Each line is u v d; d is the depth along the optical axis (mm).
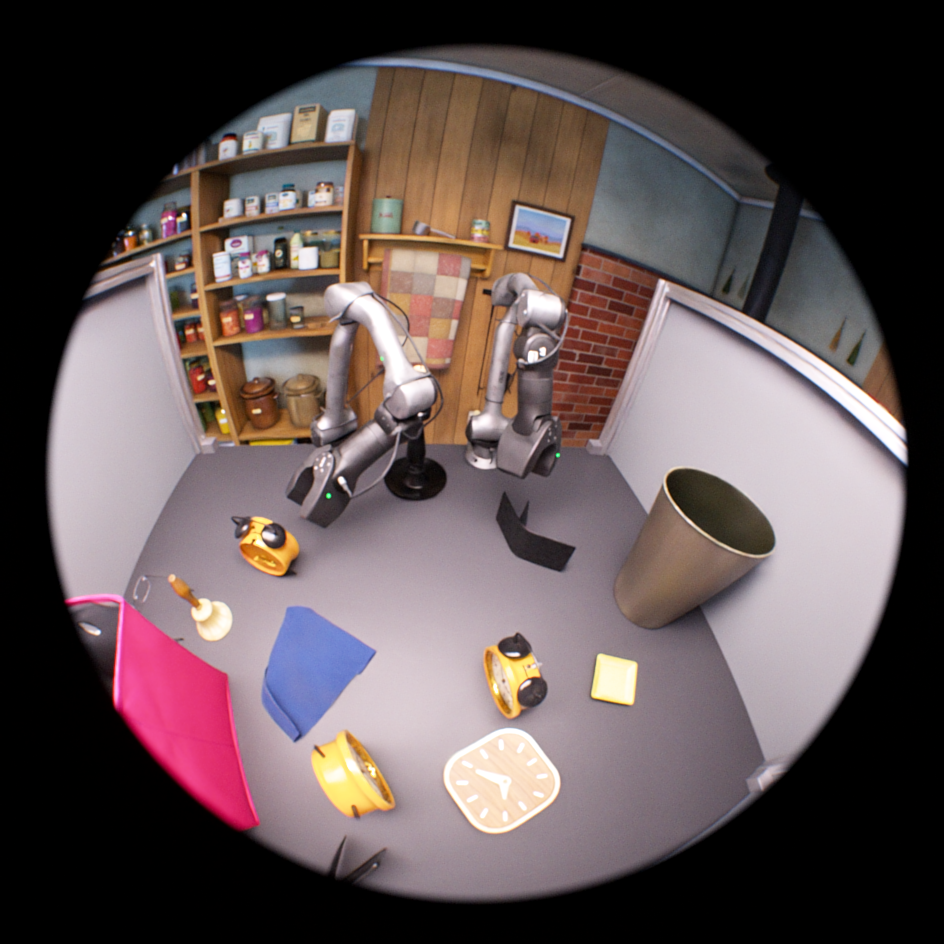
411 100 763
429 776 333
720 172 991
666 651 529
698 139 768
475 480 843
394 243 1267
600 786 328
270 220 989
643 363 818
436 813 286
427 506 750
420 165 1024
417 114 825
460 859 228
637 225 1359
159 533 519
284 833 202
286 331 1222
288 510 666
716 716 406
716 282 1643
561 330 1774
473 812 280
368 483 775
